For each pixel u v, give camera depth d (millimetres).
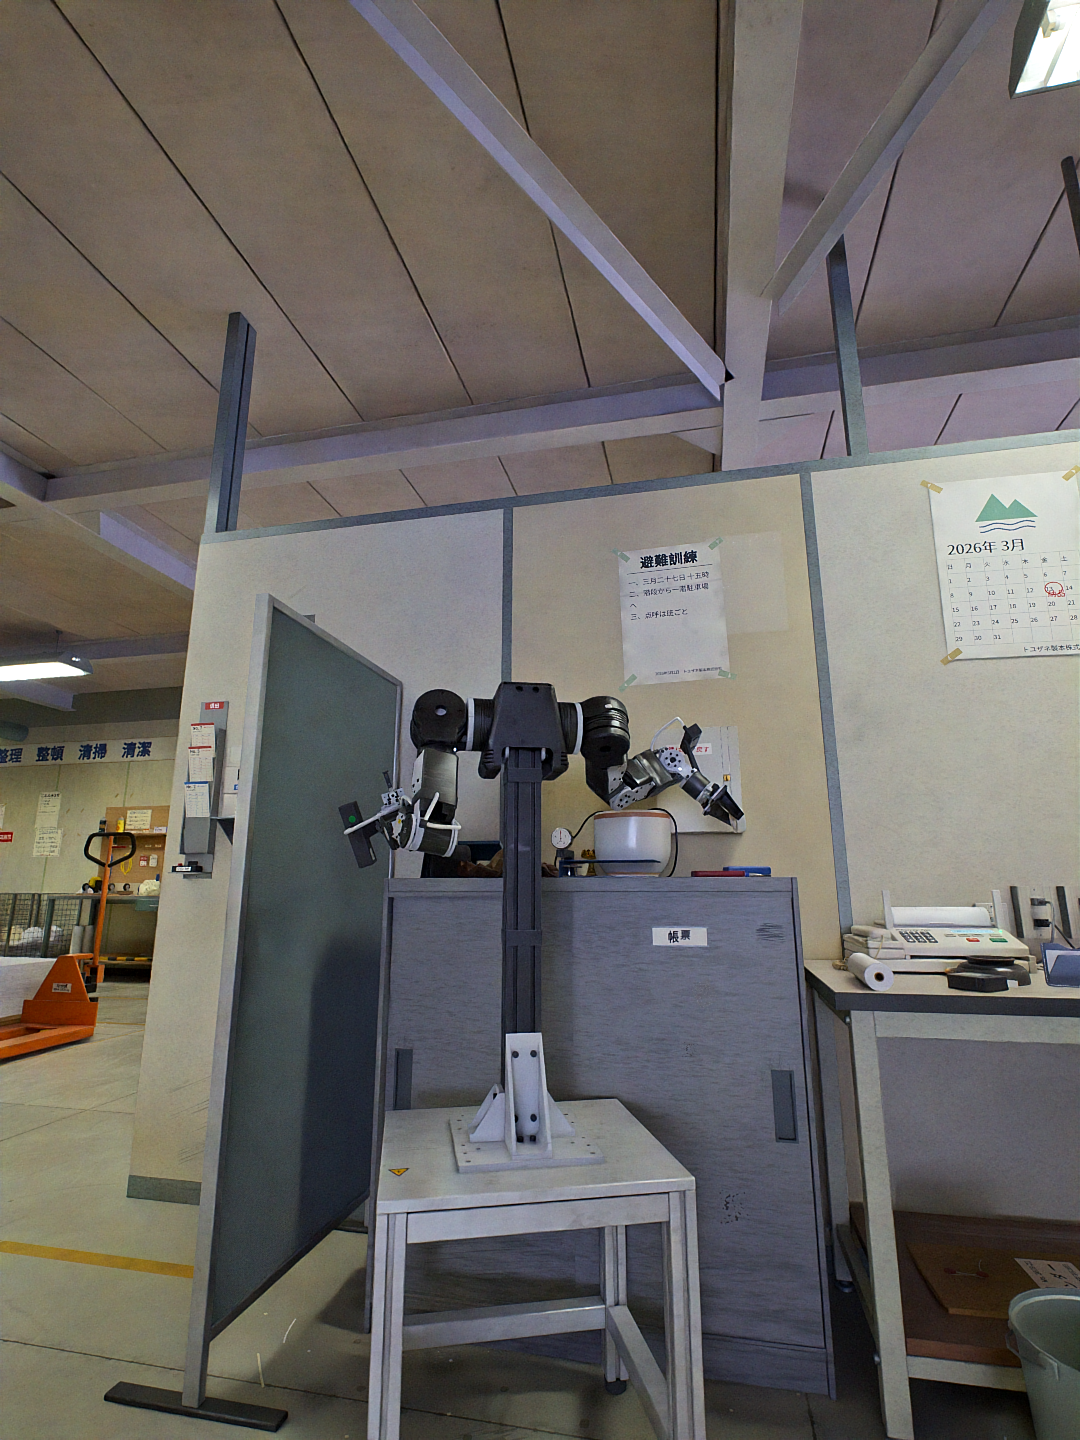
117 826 7524
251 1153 1405
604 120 2064
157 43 1871
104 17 1814
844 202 2088
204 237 2435
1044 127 2080
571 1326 1282
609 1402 1252
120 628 6126
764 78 1772
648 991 1474
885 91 1987
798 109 2034
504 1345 1396
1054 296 2681
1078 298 2690
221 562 2503
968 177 2229
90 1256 1746
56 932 7294
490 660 2196
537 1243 1436
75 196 2288
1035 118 2056
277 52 1893
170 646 6271
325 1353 1385
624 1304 1303
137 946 7316
